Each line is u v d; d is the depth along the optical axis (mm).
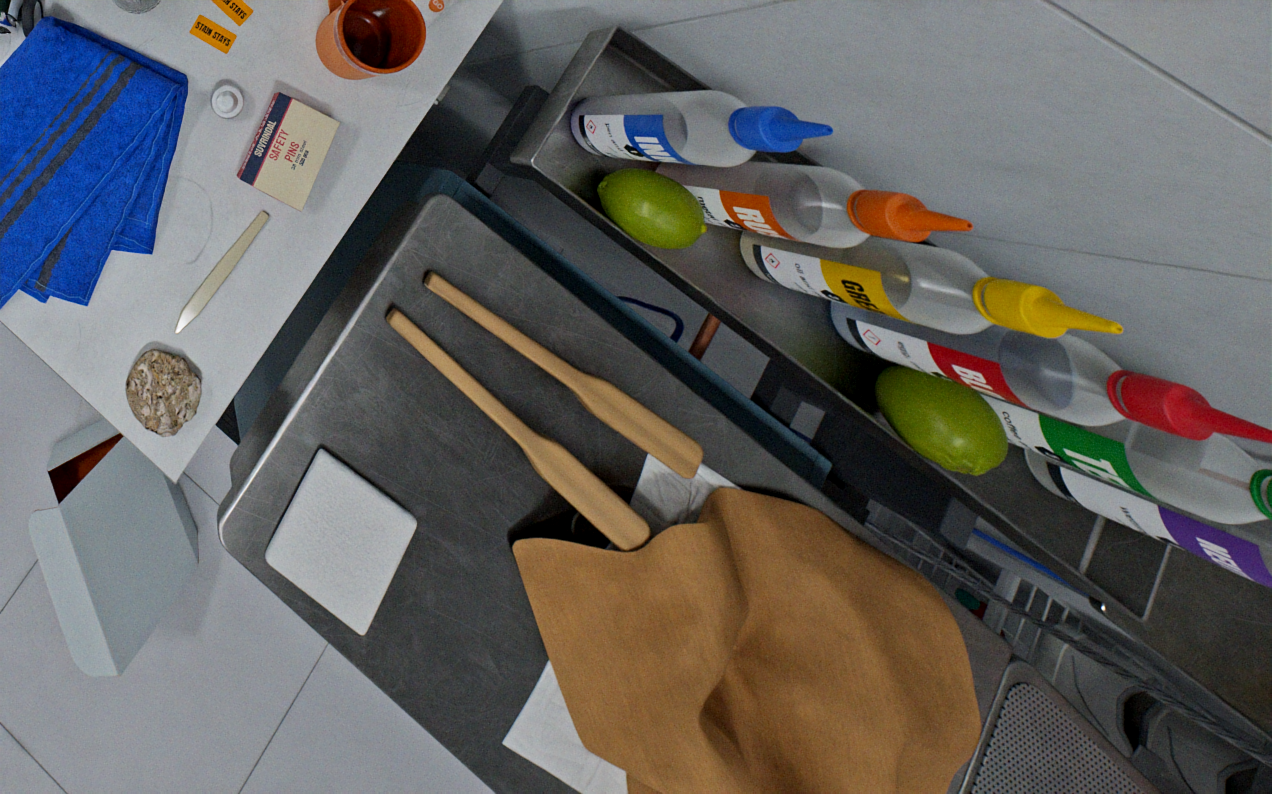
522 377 515
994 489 458
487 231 542
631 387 513
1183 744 882
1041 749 458
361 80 612
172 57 617
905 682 421
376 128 601
